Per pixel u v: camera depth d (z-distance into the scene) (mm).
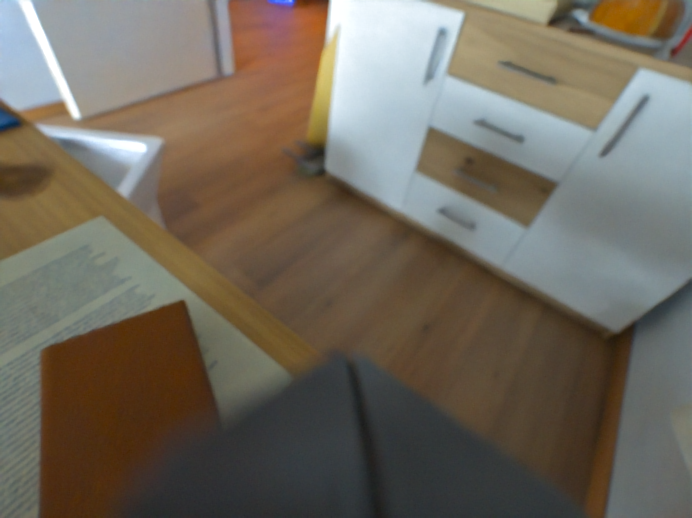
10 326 298
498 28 994
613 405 1110
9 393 264
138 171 1026
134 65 1948
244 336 321
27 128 495
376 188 1589
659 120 891
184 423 239
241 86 2407
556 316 1371
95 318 314
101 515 204
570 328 1339
